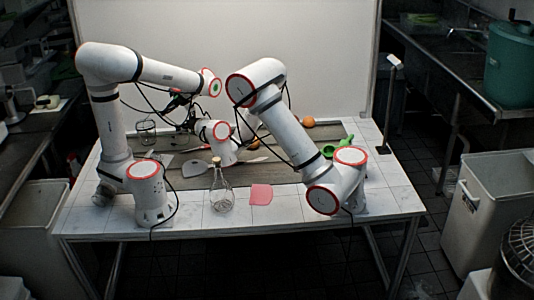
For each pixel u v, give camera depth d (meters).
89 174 1.647
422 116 3.598
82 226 1.368
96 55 1.107
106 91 1.193
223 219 1.395
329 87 1.910
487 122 2.293
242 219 1.393
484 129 2.794
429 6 3.151
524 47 1.628
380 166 1.635
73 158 2.271
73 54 2.549
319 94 1.928
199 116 1.948
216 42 1.742
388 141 3.240
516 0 2.174
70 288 1.713
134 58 1.107
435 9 3.169
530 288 1.274
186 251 2.283
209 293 2.022
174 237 1.386
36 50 2.598
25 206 1.808
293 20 1.709
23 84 2.108
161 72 1.197
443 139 3.243
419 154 3.062
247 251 2.276
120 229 1.357
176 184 1.573
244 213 1.419
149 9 1.627
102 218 1.406
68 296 1.752
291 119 1.205
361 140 1.813
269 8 1.671
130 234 1.351
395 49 3.365
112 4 1.596
